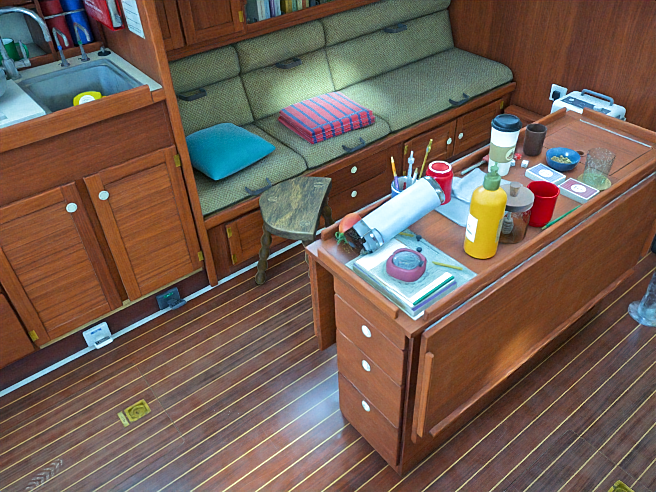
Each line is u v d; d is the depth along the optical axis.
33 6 1.911
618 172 1.619
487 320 1.350
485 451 1.757
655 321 2.136
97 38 2.140
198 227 2.176
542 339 1.693
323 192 2.115
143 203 1.982
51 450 1.818
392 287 1.237
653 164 1.612
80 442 1.837
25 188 1.709
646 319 2.146
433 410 1.418
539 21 2.810
